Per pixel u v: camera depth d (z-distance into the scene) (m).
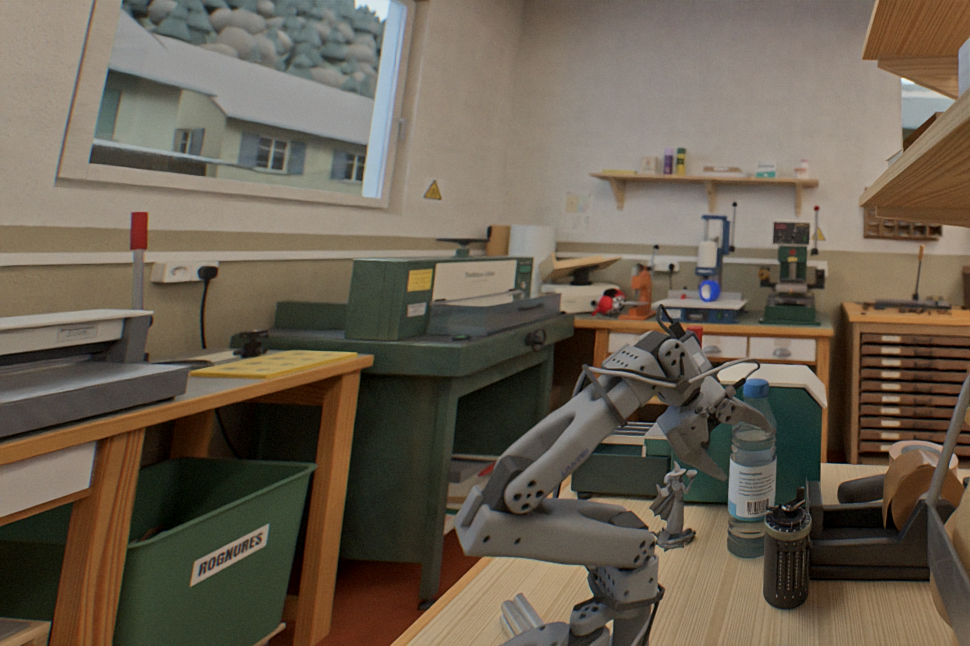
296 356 1.411
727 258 2.989
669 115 3.113
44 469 0.860
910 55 0.860
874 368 2.493
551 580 0.512
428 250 2.478
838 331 2.938
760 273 2.514
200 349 1.539
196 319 1.527
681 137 3.095
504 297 2.233
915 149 0.408
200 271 1.493
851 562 0.529
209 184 1.585
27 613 0.998
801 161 2.958
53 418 0.866
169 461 1.369
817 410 0.677
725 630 0.454
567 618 0.461
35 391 0.867
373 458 1.587
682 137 3.095
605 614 0.353
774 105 3.106
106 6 1.330
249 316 1.677
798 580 0.489
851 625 0.465
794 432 0.674
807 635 0.452
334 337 1.578
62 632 0.903
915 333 2.354
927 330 2.355
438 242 2.544
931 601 0.501
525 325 1.925
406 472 1.580
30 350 0.948
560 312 2.240
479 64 2.812
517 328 1.857
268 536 1.261
